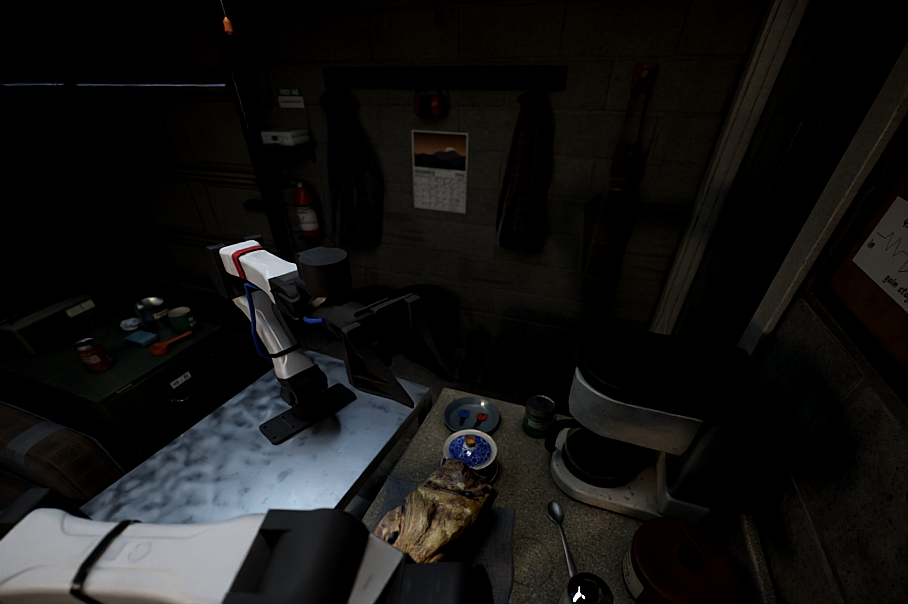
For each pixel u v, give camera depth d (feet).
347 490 2.347
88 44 7.326
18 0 7.309
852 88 2.506
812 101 3.010
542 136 5.415
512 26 5.046
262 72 6.556
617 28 4.708
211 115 7.291
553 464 2.511
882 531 1.316
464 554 2.139
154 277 10.961
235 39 6.150
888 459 1.359
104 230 10.543
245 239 2.310
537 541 2.202
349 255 8.180
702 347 2.084
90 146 8.866
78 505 4.189
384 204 7.208
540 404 2.757
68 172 9.671
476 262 7.248
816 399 1.812
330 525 0.867
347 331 1.382
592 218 6.031
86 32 7.192
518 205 5.834
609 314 6.923
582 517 2.322
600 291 6.185
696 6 4.376
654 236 5.923
